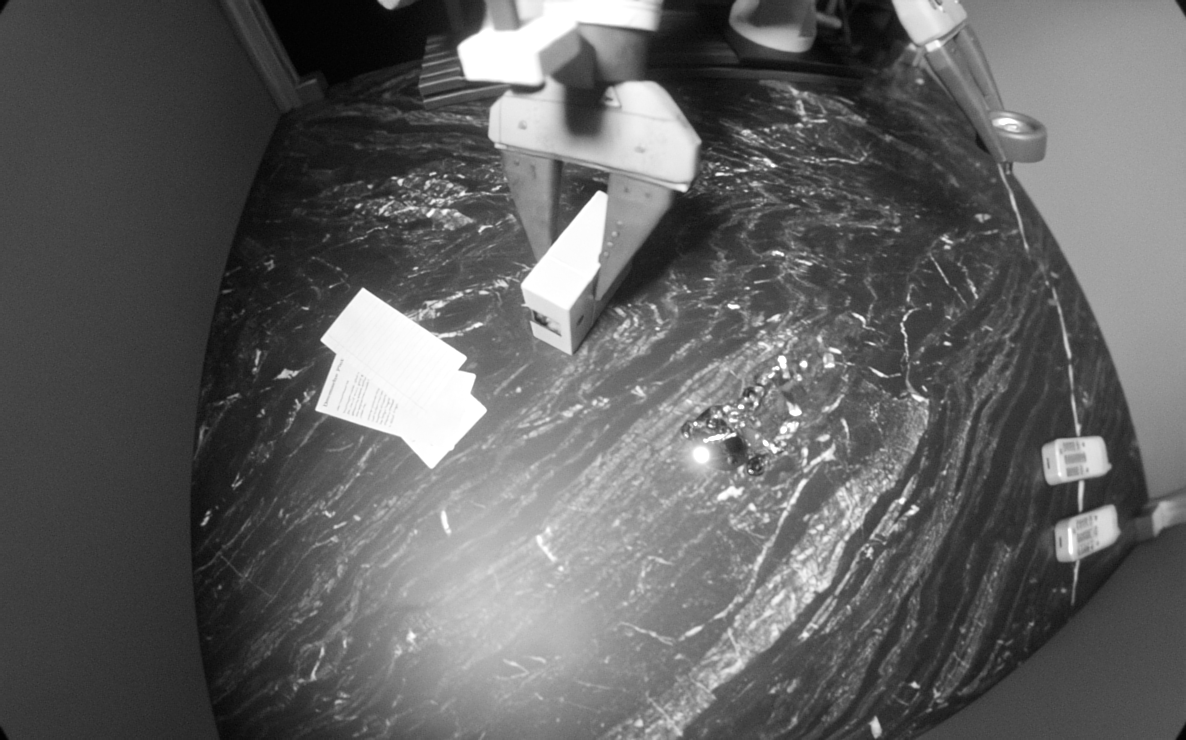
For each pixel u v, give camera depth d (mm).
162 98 255
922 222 407
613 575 285
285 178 440
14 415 117
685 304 362
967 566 271
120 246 231
